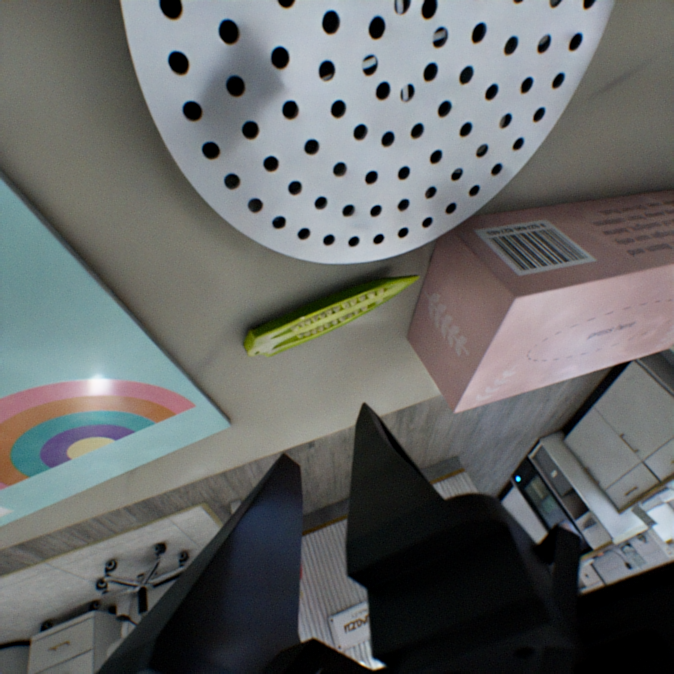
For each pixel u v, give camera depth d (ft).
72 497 1.001
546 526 12.619
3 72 0.415
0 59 0.407
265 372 0.916
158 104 0.398
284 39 0.397
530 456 12.353
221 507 7.434
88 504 1.049
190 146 0.436
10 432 0.748
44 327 0.618
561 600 0.204
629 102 0.729
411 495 0.251
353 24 0.408
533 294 0.644
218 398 0.923
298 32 0.397
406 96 0.486
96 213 0.544
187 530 7.634
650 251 0.761
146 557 7.865
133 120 0.484
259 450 1.162
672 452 8.460
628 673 0.207
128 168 0.519
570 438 11.301
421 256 0.825
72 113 0.459
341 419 1.202
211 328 0.764
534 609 0.186
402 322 0.963
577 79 0.545
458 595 0.208
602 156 0.803
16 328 0.603
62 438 0.809
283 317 0.797
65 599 7.945
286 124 0.454
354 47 0.423
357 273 0.795
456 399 0.853
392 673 0.215
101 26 0.416
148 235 0.592
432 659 0.199
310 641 0.287
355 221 0.583
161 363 0.758
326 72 0.445
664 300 0.839
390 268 0.818
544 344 0.787
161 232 0.595
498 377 0.822
